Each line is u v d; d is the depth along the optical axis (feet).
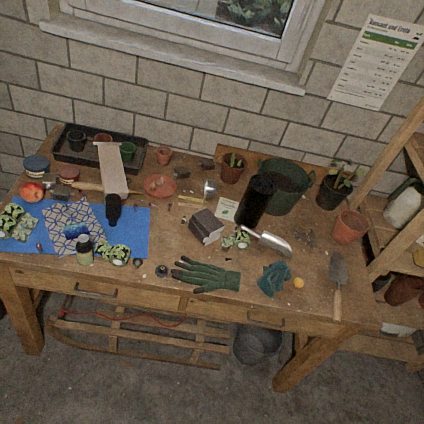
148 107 4.725
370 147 4.934
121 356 5.837
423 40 3.912
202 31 4.184
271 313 4.081
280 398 5.939
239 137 4.959
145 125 4.930
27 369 5.429
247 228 4.290
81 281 3.867
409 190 4.821
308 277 4.140
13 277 3.902
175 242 4.061
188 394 5.672
